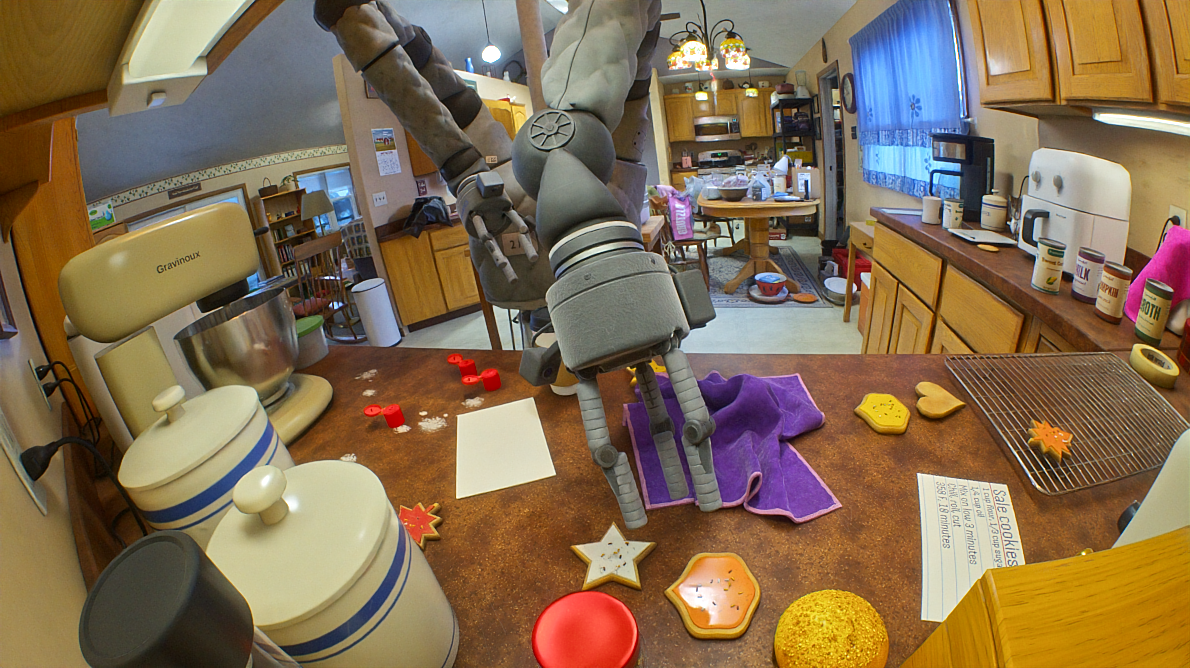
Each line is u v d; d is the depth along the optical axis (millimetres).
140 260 305
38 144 283
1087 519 144
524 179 267
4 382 146
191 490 191
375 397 578
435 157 607
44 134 278
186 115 2620
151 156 2655
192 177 3534
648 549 279
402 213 3454
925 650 113
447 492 375
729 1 3111
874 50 1933
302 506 173
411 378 621
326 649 135
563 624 173
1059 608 57
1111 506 133
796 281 3325
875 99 2140
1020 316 575
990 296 699
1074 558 68
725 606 220
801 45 3699
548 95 255
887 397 372
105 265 261
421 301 3497
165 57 144
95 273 250
